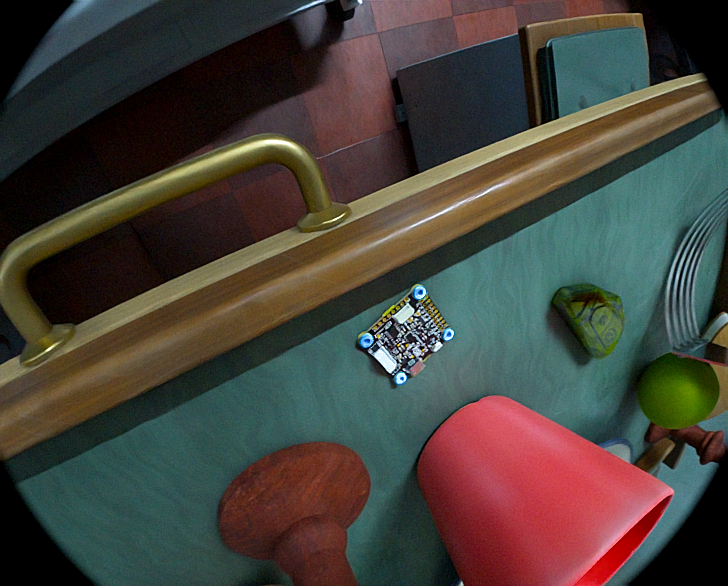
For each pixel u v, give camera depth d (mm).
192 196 753
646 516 149
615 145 134
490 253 160
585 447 147
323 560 128
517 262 169
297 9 532
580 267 193
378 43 792
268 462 145
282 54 722
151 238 747
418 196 127
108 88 457
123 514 130
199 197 759
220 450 138
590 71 489
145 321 102
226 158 110
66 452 111
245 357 128
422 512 217
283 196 834
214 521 150
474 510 142
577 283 197
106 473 121
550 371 218
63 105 438
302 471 146
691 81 194
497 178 120
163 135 687
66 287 704
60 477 113
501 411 178
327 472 151
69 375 86
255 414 139
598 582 155
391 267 111
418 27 814
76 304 724
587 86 496
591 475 128
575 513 116
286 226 862
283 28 703
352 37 765
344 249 105
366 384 157
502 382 200
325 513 148
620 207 191
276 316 100
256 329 99
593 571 160
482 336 178
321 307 134
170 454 129
